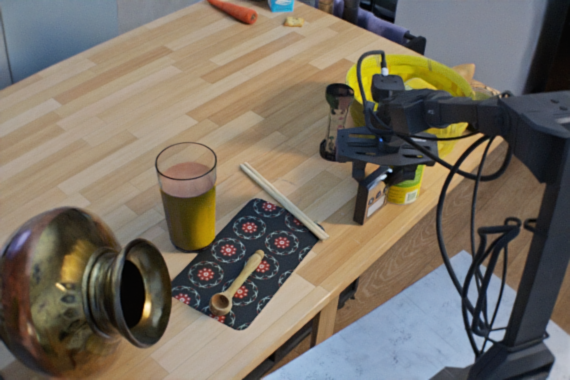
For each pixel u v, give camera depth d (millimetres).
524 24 2565
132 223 1043
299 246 1025
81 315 714
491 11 2642
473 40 2771
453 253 2318
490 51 2739
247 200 1101
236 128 1251
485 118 600
